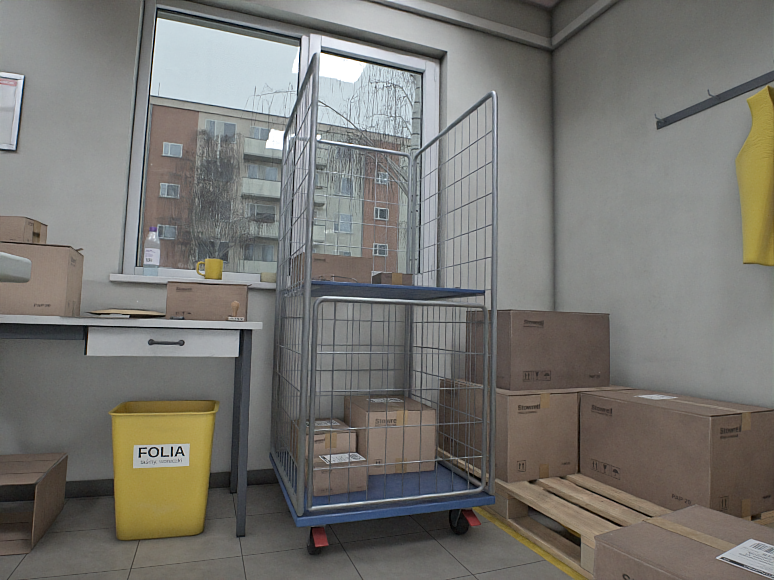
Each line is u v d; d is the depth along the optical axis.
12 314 1.535
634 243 2.318
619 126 2.434
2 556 1.404
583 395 2.005
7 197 1.899
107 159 2.042
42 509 1.525
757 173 1.656
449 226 2.626
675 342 2.082
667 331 2.123
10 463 1.626
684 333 2.043
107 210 2.032
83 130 2.014
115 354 1.531
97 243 2.011
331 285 1.547
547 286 2.840
